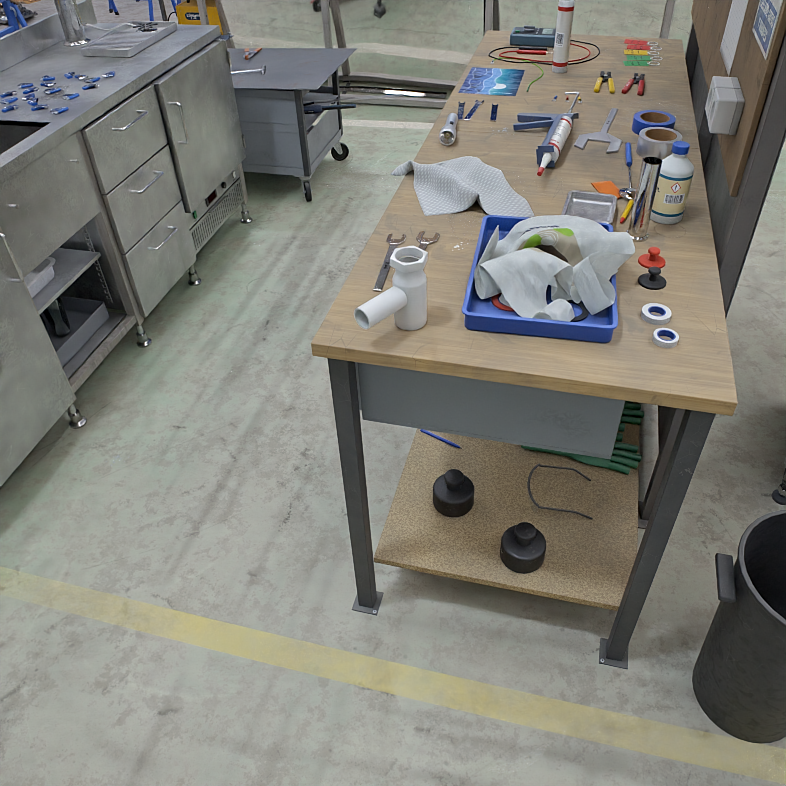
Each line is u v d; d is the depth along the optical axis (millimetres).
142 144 2495
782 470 2167
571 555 1757
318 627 1833
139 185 2515
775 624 1282
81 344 2507
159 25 2882
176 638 1822
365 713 1660
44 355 2169
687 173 1454
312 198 3639
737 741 1575
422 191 1685
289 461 2274
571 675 1710
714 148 1955
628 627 1622
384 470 2231
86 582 1957
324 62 3464
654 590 1875
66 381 2288
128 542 2056
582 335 1228
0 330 1978
